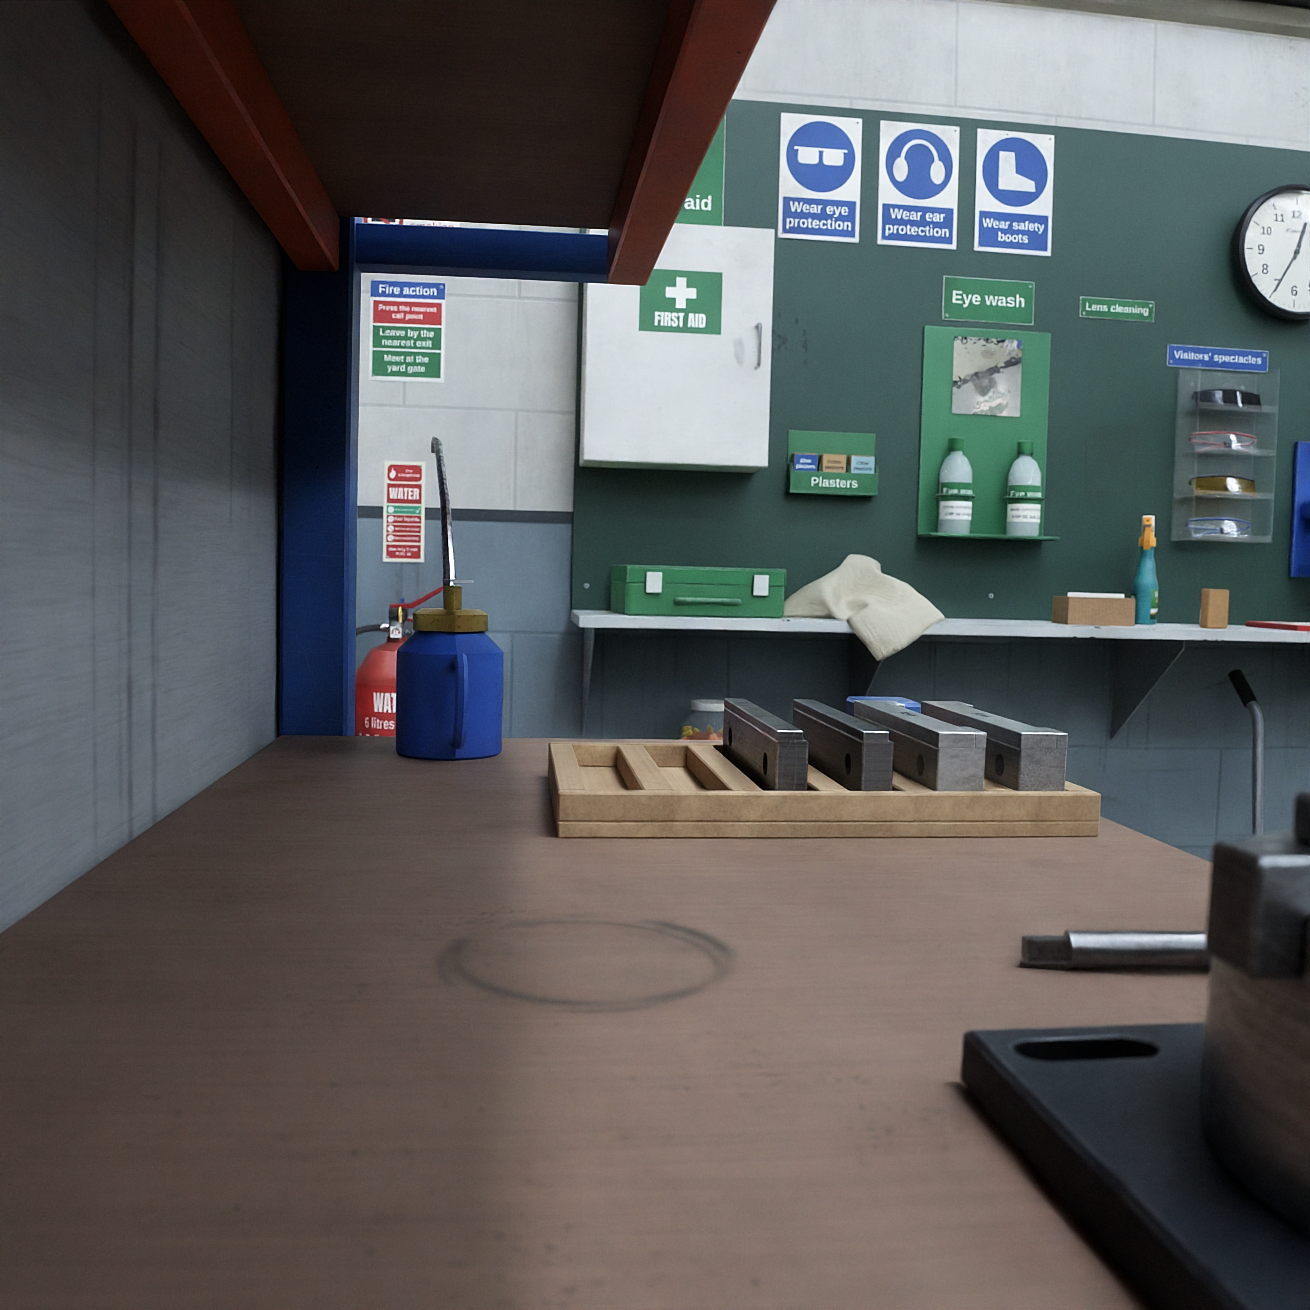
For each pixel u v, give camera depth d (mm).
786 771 581
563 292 2406
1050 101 2489
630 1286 206
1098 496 2543
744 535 2465
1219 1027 228
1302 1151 199
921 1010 346
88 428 483
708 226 2277
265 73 597
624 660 2471
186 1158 246
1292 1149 201
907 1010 346
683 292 2281
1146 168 2505
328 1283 204
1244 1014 216
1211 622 2321
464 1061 302
